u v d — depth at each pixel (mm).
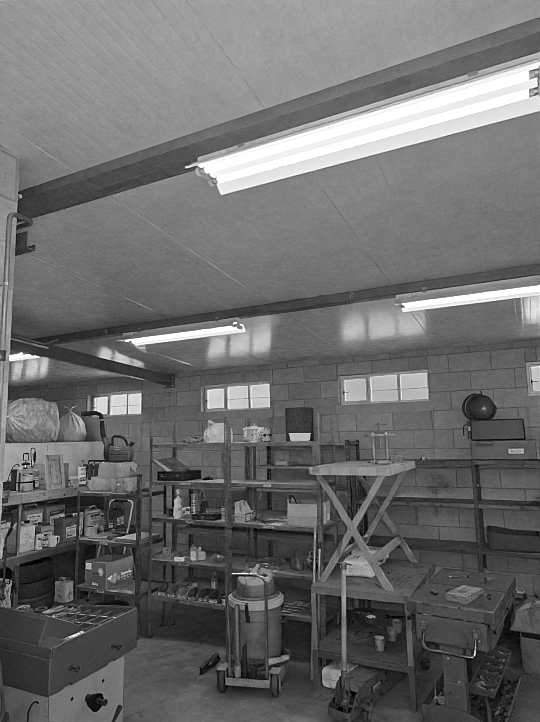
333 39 1664
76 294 4072
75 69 1803
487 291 3370
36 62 1775
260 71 1800
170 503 6900
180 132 2126
